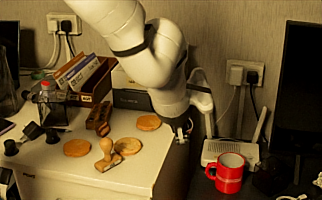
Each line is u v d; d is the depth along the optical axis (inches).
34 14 52.26
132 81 41.10
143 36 19.37
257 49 46.92
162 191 38.00
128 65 20.62
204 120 53.47
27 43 54.80
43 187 36.02
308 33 37.51
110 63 50.57
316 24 37.02
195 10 46.59
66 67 46.13
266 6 44.15
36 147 36.25
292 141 43.68
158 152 35.76
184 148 49.59
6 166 34.46
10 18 53.53
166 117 27.46
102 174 32.68
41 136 38.07
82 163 34.08
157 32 20.92
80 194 35.06
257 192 41.84
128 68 20.87
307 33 37.54
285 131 43.31
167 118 27.61
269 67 47.59
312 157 44.02
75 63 48.09
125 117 41.71
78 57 49.09
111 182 31.78
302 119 42.08
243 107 50.62
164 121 28.54
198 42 48.44
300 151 44.02
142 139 37.77
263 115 46.97
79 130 39.22
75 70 45.14
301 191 41.65
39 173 33.61
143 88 41.18
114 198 34.14
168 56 20.78
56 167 33.43
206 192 42.08
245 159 45.43
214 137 52.39
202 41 48.25
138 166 33.79
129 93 41.89
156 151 35.90
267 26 45.25
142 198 33.26
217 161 41.42
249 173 45.04
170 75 21.20
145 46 19.40
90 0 17.15
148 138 37.93
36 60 55.79
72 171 32.97
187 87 25.53
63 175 32.88
